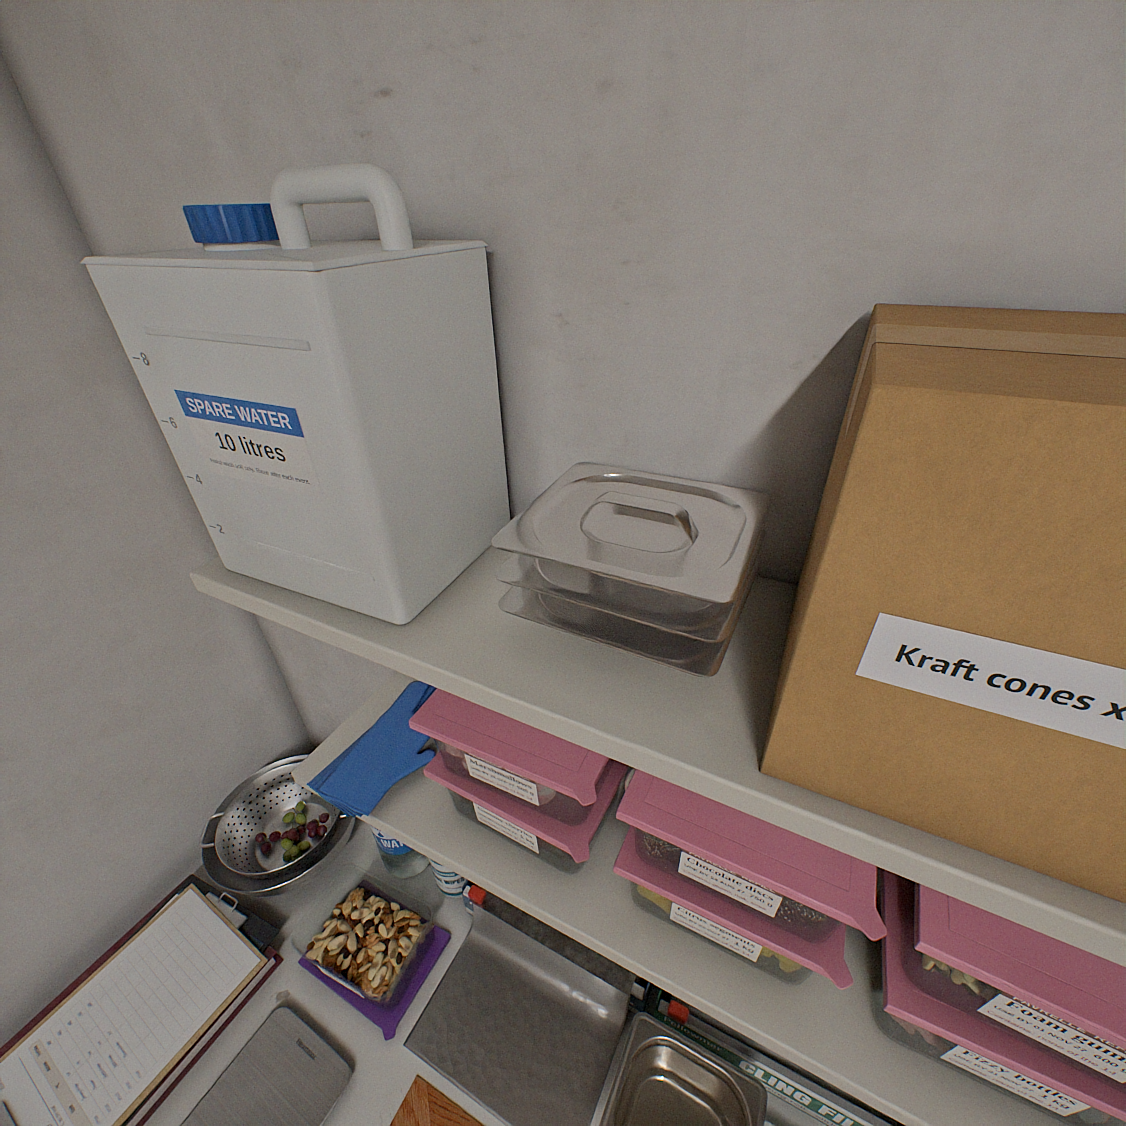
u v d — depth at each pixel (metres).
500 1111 0.752
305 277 0.310
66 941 0.896
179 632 0.943
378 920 0.905
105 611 0.833
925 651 0.245
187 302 0.361
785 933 0.470
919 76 0.303
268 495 0.437
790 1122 0.737
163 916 0.924
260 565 0.501
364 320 0.344
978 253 0.329
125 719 0.897
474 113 0.417
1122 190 0.291
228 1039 0.824
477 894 0.898
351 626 0.461
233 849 0.993
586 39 0.362
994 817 0.276
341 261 0.323
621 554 0.367
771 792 0.324
